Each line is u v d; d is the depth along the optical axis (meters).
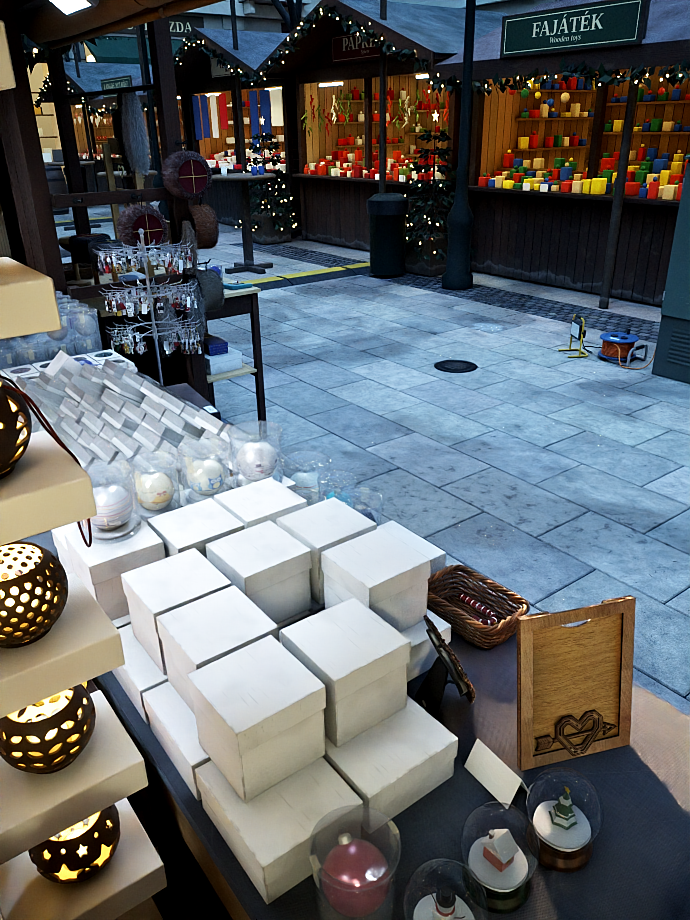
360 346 5.788
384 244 8.101
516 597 1.116
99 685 1.102
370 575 0.980
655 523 3.184
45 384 1.977
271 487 1.223
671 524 3.175
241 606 0.922
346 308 6.993
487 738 0.932
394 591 0.989
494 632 1.049
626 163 6.248
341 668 0.814
